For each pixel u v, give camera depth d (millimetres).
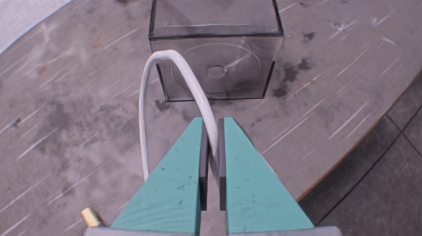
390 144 1132
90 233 59
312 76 238
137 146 209
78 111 220
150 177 81
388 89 235
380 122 1174
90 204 190
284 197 73
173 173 82
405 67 247
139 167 203
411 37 266
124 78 234
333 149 211
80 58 243
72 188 194
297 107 225
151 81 233
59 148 207
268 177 81
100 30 257
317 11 272
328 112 224
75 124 216
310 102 227
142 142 174
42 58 243
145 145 175
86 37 253
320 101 228
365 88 235
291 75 238
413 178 1063
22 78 234
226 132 101
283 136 215
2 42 253
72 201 190
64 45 250
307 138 214
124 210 69
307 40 255
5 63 242
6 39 255
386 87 236
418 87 1262
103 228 60
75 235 180
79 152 206
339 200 1032
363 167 1087
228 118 109
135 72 236
